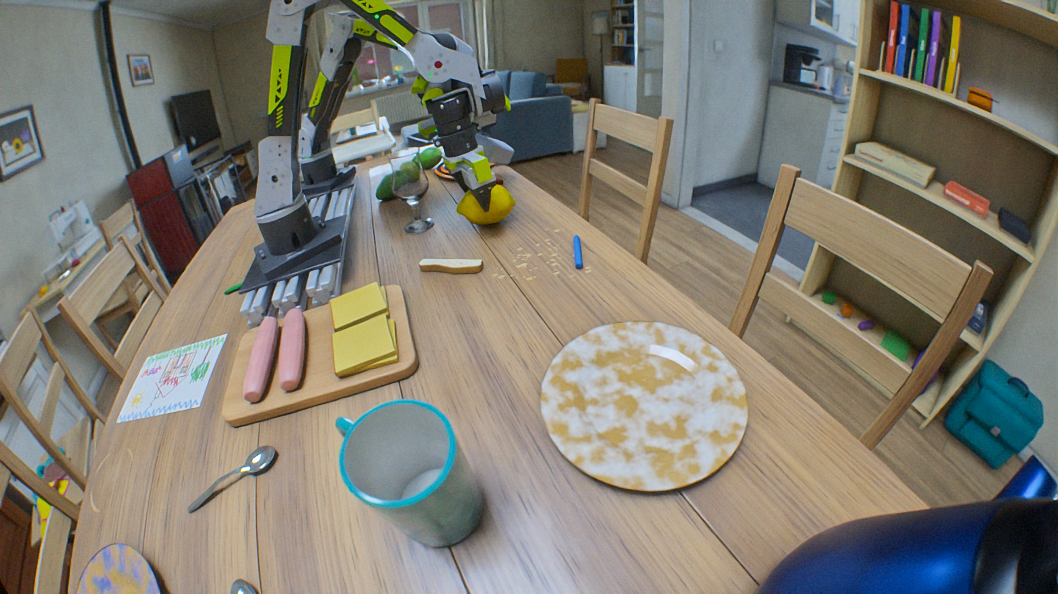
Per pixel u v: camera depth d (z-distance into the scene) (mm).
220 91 3582
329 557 197
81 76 841
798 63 2184
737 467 260
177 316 449
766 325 1431
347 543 211
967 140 690
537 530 233
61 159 798
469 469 221
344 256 585
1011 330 646
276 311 460
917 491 675
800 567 127
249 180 3835
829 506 210
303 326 385
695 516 231
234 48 3445
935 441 790
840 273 1407
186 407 295
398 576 195
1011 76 431
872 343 428
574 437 287
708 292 1646
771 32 2130
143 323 564
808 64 2085
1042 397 484
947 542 59
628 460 267
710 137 2372
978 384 682
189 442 256
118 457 203
